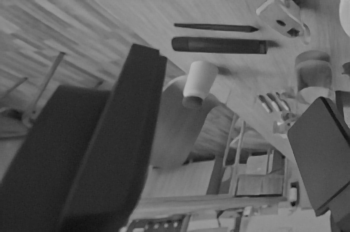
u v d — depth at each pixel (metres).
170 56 0.486
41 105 2.183
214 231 4.017
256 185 1.599
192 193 3.887
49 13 1.278
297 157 0.094
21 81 1.755
